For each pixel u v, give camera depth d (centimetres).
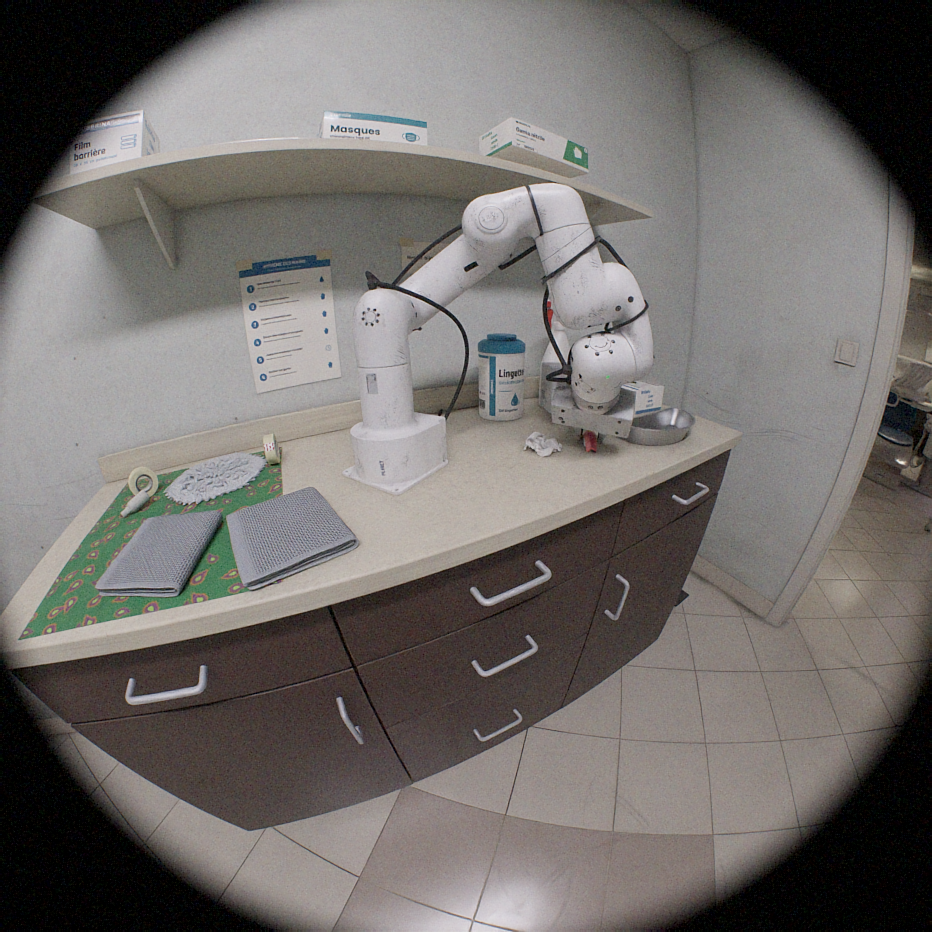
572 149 58.3
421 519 43.4
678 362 129.7
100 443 49.4
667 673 101.3
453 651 49.5
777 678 86.7
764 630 108.2
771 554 110.8
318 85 43.1
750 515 118.9
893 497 182.7
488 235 37.6
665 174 91.1
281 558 33.3
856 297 64.2
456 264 50.3
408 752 58.2
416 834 59.3
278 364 64.6
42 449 41.5
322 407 71.3
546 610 57.3
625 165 82.8
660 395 85.7
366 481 51.5
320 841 54.0
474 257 48.6
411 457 50.4
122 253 39.9
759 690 84.9
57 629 19.5
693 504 73.7
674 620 123.4
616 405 52.0
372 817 62.7
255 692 35.0
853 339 69.3
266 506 41.9
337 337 68.8
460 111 58.0
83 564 29.2
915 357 253.5
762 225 84.8
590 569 59.2
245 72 35.1
